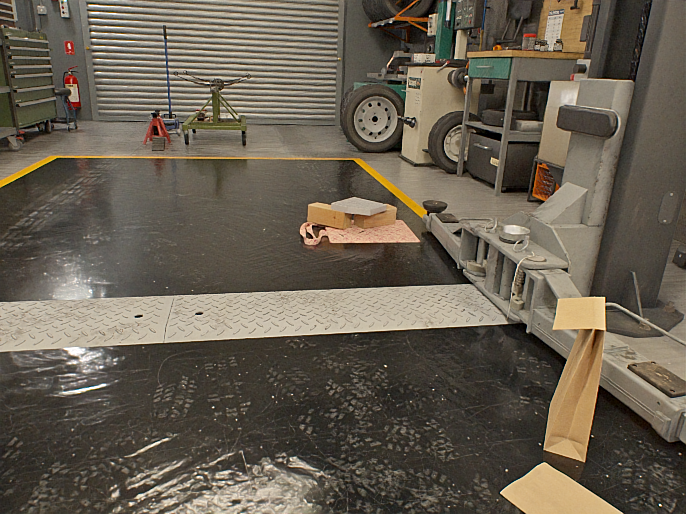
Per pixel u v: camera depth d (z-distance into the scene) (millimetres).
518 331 1658
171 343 1503
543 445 1152
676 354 1559
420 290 1887
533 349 1553
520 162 3449
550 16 3656
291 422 1192
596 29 1743
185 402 1246
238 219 2717
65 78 6316
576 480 1056
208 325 1576
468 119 4006
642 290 1780
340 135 6209
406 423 1205
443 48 5227
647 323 1508
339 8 6677
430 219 2530
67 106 6544
